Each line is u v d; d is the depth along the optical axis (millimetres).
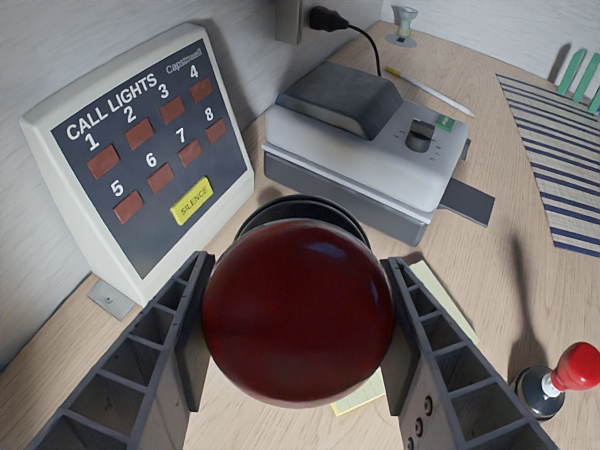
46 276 318
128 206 294
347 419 290
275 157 430
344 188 403
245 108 535
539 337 343
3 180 241
